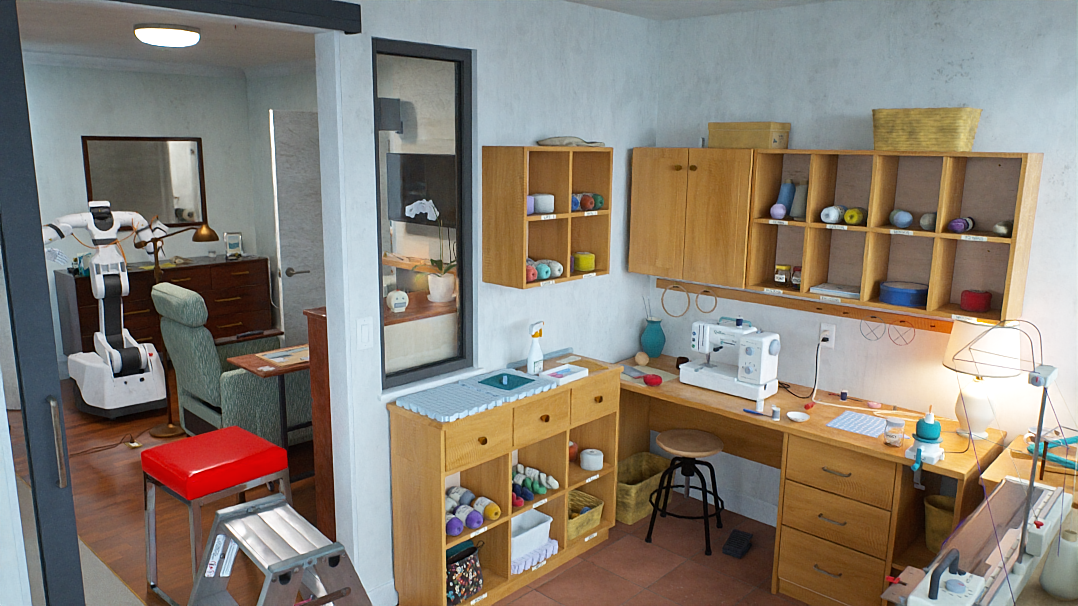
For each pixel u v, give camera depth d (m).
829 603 3.157
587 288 3.813
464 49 3.085
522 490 3.259
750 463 3.934
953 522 2.757
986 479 2.649
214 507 4.008
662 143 4.025
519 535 3.267
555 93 3.447
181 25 4.264
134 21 4.158
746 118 3.690
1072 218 2.871
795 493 3.159
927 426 2.775
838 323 3.525
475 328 3.324
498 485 3.161
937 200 3.167
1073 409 2.953
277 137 4.919
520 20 3.231
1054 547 1.961
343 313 2.818
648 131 3.989
